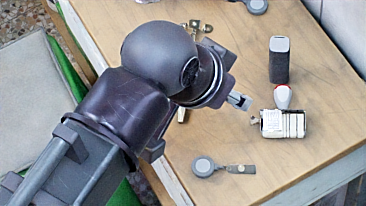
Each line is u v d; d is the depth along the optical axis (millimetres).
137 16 1329
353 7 1177
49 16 2262
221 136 1225
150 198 2007
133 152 782
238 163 1204
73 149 736
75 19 1389
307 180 1251
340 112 1225
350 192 1473
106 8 1341
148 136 805
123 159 792
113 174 787
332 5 1242
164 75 810
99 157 768
